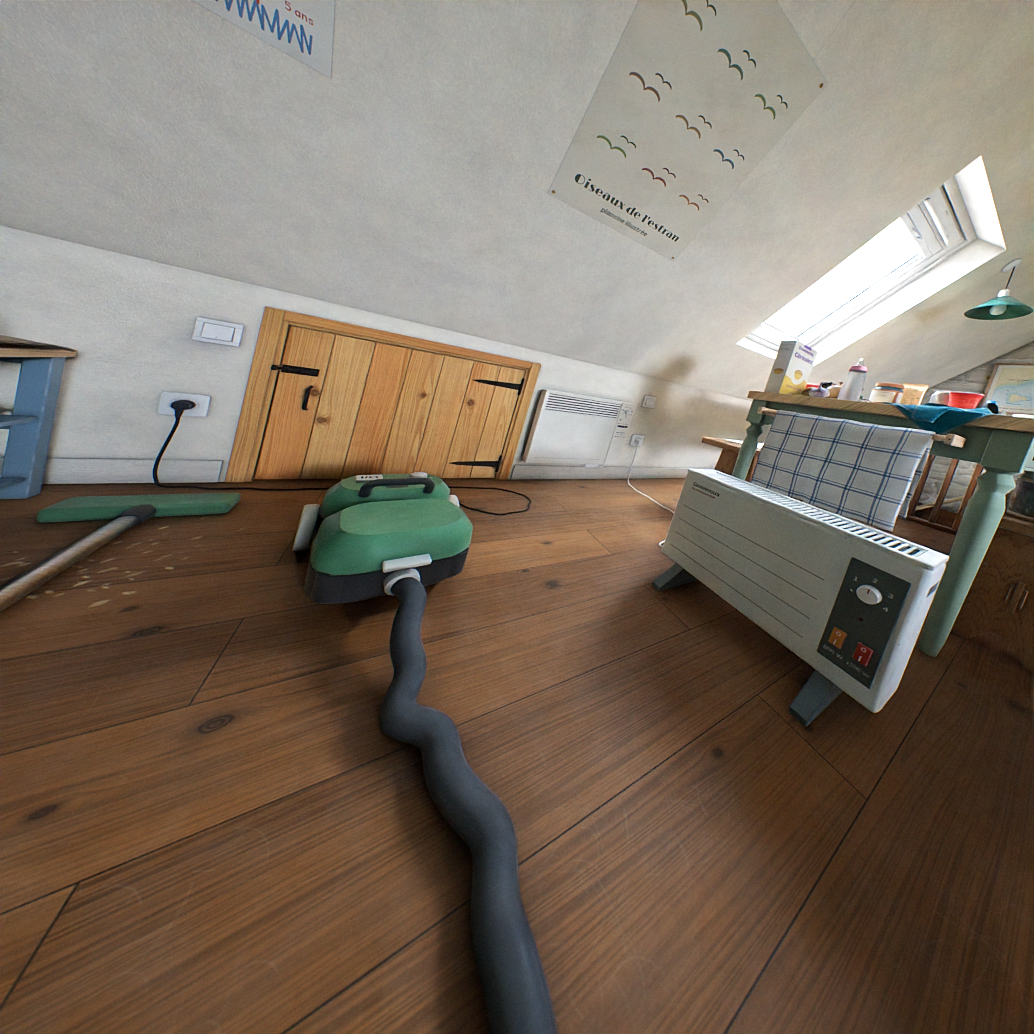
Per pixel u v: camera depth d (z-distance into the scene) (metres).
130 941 0.244
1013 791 0.474
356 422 1.127
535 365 1.420
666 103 0.771
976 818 0.430
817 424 0.941
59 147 0.627
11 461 0.715
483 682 0.496
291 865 0.292
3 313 0.729
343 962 0.251
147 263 0.818
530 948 0.257
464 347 1.259
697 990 0.266
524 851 0.327
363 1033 0.226
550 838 0.339
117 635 0.468
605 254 1.084
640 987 0.263
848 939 0.307
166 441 0.882
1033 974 0.306
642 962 0.275
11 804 0.299
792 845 0.369
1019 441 0.702
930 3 0.720
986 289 1.775
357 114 0.676
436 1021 0.235
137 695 0.400
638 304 1.312
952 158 1.056
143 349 0.845
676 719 0.492
